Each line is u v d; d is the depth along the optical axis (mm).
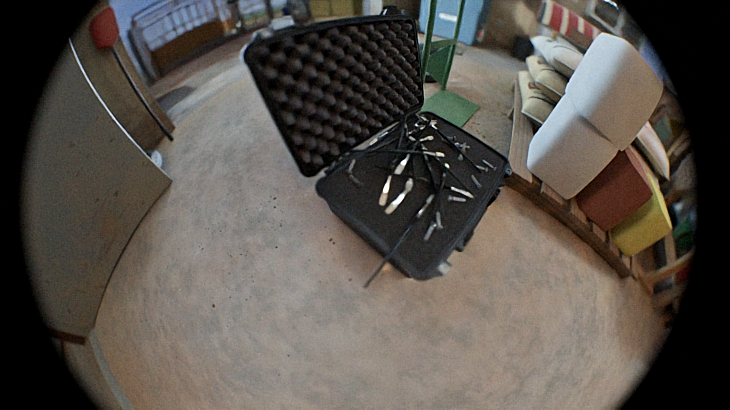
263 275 466
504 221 519
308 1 2290
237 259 487
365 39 326
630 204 222
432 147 508
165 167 705
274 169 641
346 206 424
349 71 381
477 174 460
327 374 341
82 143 187
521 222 513
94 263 310
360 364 355
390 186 447
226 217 554
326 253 496
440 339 375
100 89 284
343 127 439
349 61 342
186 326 372
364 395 310
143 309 371
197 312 400
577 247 444
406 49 410
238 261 484
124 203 441
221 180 631
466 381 305
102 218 347
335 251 498
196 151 734
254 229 532
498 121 776
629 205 227
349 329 400
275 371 338
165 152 770
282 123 332
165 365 282
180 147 770
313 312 421
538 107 536
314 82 343
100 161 288
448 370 329
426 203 412
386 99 492
